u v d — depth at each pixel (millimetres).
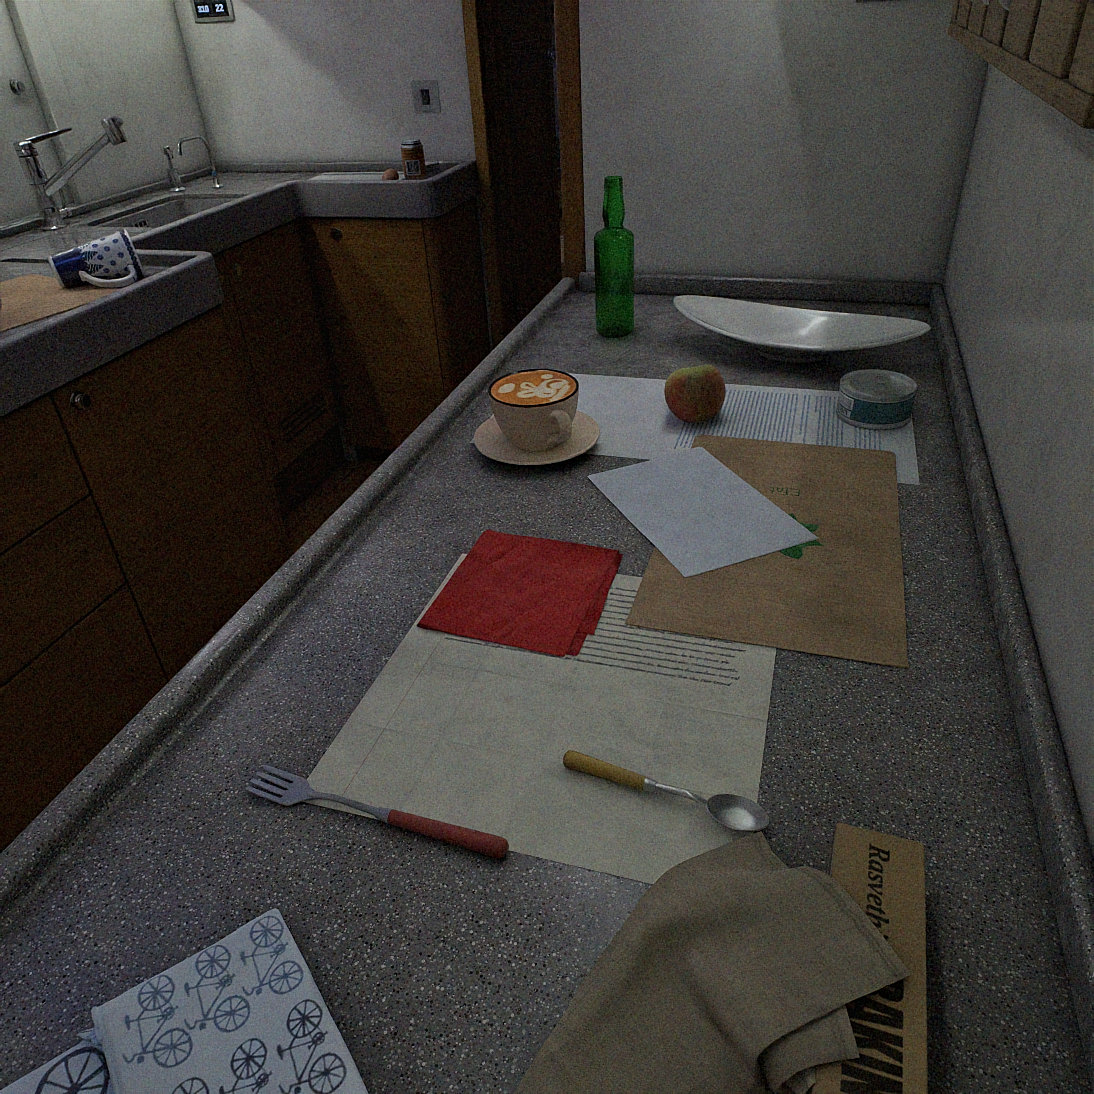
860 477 894
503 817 550
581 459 966
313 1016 429
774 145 1300
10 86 2163
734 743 593
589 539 824
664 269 1454
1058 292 678
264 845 542
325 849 537
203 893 515
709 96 1290
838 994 390
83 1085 418
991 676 635
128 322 1566
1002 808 535
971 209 1148
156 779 594
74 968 478
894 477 889
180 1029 430
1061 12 394
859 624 692
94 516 1564
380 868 523
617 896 498
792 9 1200
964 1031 424
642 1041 411
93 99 2388
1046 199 754
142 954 483
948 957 457
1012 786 549
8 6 2131
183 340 1729
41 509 1452
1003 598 667
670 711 622
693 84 1288
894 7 1164
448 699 646
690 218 1396
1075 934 438
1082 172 654
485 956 471
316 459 2841
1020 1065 410
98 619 1604
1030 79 443
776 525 822
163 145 2533
